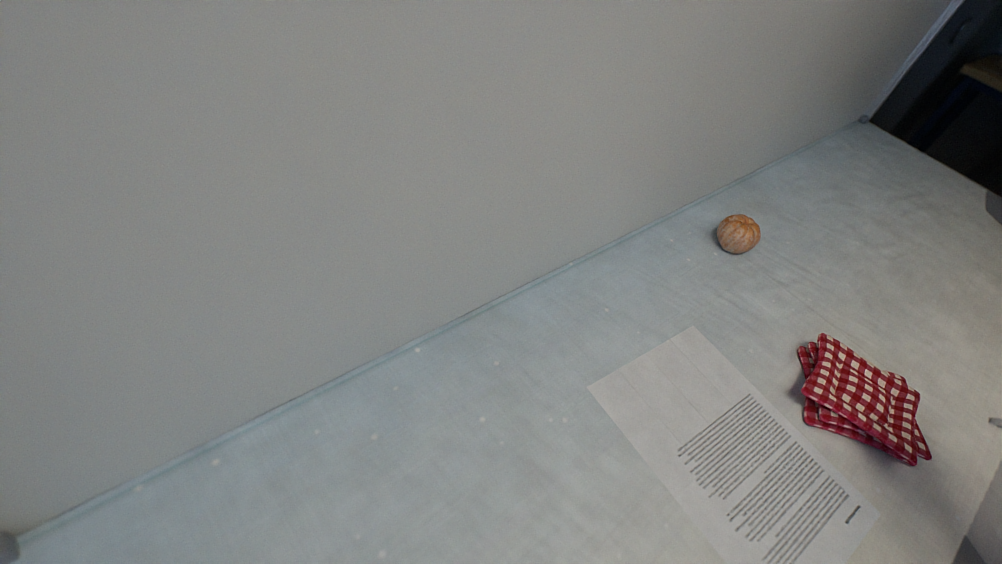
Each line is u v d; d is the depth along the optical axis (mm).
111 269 290
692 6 500
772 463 580
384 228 420
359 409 510
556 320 653
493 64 378
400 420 512
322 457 470
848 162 1212
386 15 296
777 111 899
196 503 422
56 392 320
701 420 598
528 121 451
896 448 596
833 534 537
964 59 2507
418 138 378
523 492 491
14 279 260
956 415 705
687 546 493
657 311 708
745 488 550
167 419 403
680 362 653
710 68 615
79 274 280
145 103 245
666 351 660
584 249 738
